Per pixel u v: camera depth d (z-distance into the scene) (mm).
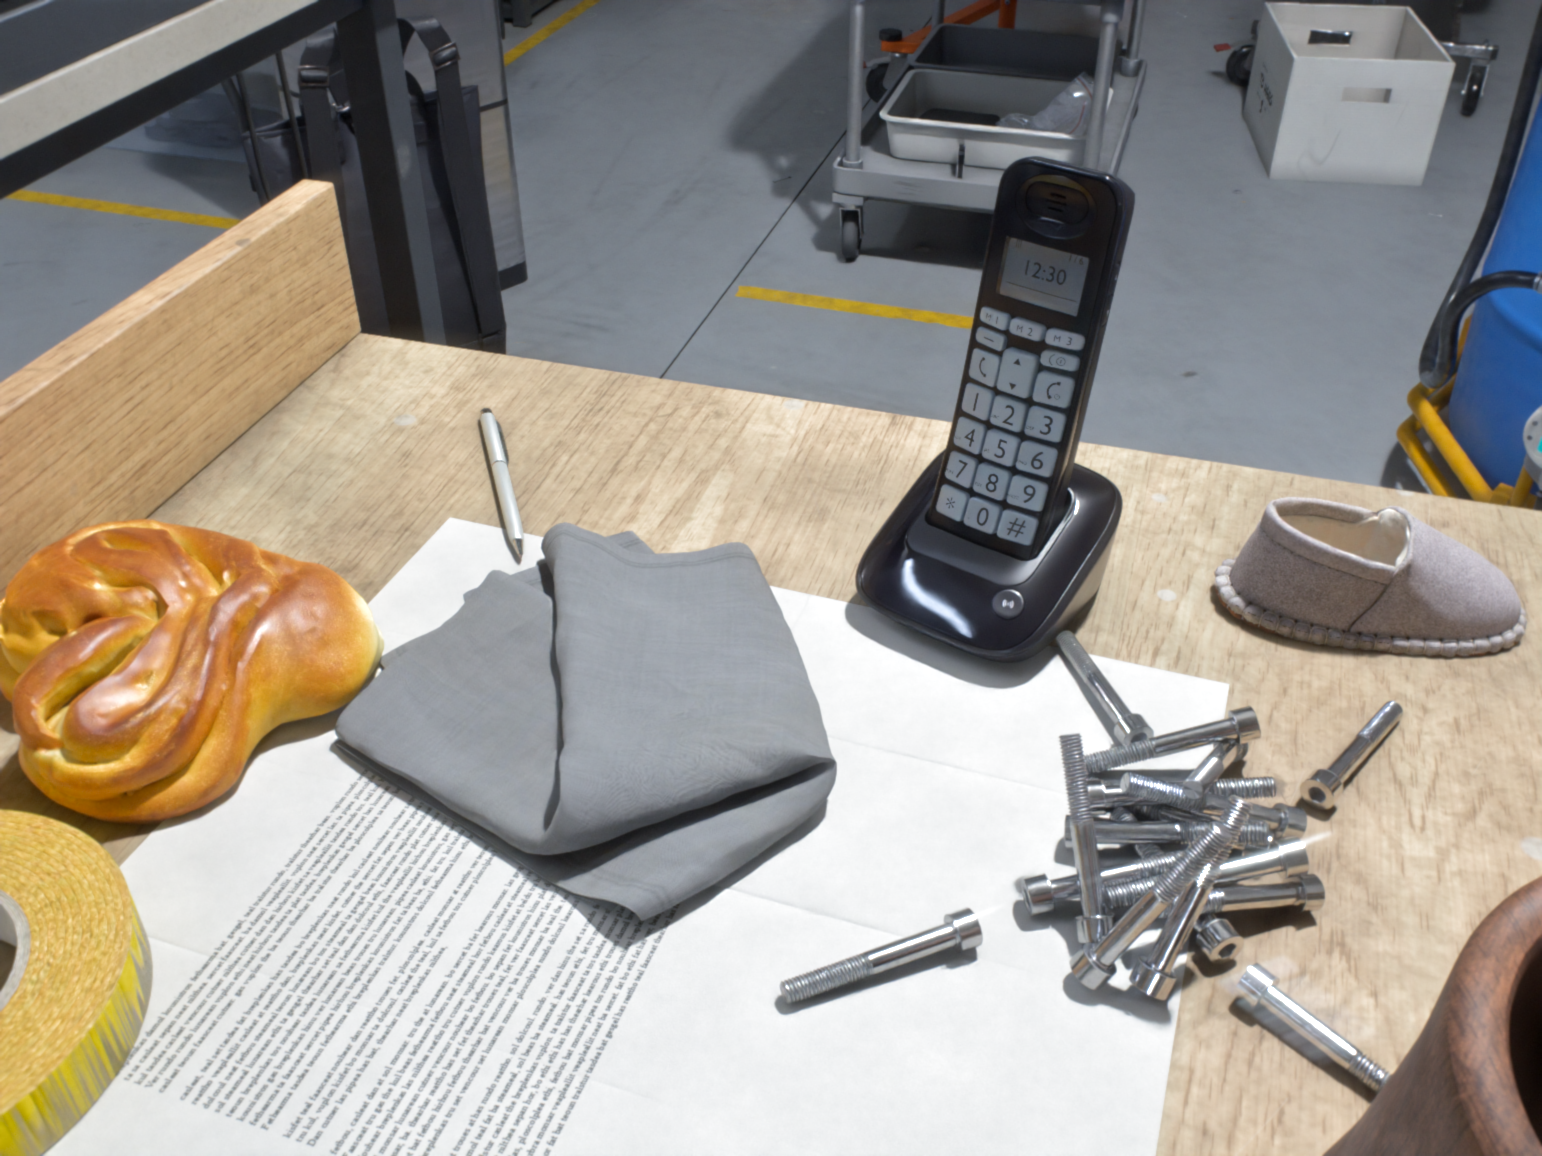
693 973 472
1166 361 2477
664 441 739
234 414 733
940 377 2433
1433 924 489
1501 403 1927
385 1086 438
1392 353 2500
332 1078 441
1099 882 476
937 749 556
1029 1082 439
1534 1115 325
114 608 554
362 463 722
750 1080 440
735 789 510
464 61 2433
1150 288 2706
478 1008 461
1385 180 3109
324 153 2062
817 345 2525
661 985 468
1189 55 3833
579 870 503
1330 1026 456
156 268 2779
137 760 513
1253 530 675
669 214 2986
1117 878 487
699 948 480
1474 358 1988
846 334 2558
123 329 645
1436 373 1858
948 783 542
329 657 558
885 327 2580
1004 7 3307
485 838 516
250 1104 434
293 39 1179
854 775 545
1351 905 495
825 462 723
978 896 498
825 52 3856
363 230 2187
